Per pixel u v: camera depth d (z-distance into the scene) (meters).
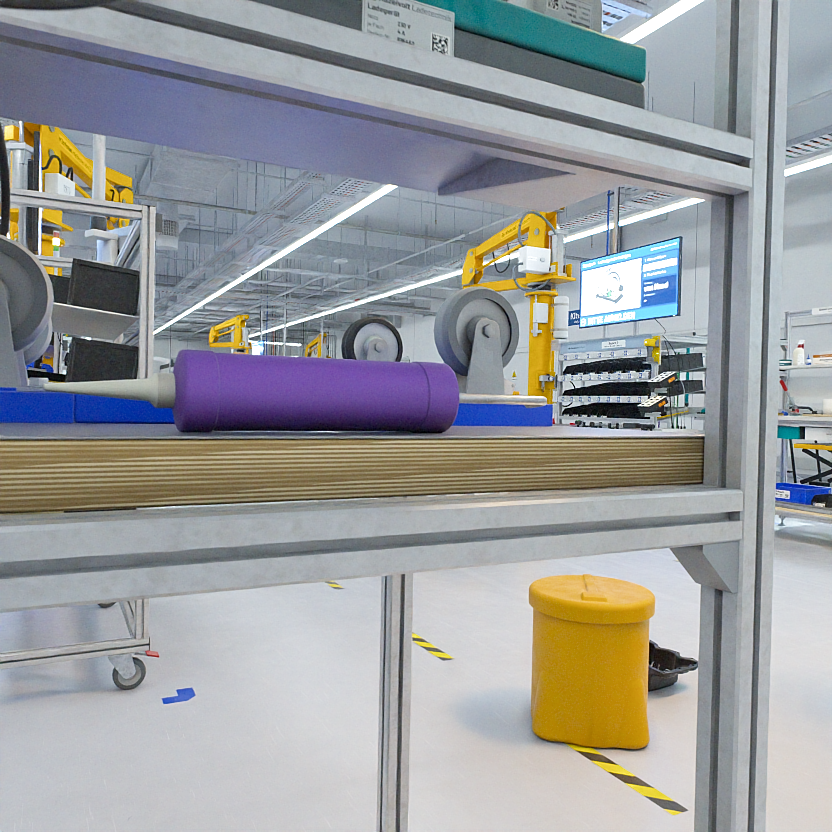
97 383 0.425
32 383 0.572
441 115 0.427
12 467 0.367
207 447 0.411
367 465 0.456
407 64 0.416
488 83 0.441
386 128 0.443
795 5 6.307
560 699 1.974
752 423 0.557
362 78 0.404
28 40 0.343
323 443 0.443
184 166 8.855
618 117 0.488
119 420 0.583
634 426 5.911
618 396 6.271
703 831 0.584
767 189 0.569
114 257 3.744
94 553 0.347
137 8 0.359
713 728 0.580
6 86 0.487
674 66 7.472
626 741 1.937
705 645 0.584
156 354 29.042
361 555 0.410
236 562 0.378
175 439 0.405
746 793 0.564
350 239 15.649
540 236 7.513
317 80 0.392
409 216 13.637
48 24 0.333
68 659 2.159
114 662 2.246
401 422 0.500
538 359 7.507
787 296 10.310
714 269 0.580
